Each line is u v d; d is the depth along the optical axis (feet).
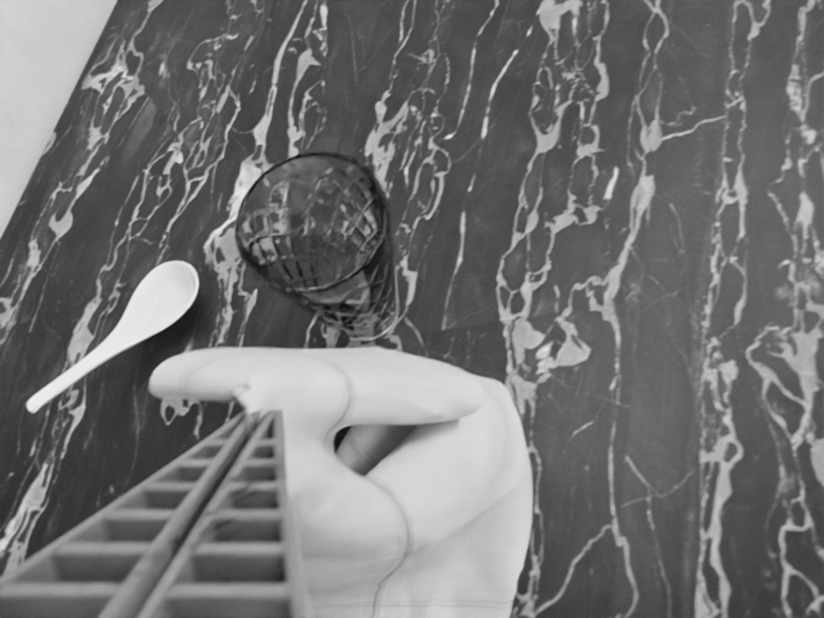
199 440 1.258
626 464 1.125
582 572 1.071
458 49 1.533
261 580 0.323
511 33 1.527
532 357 1.222
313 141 1.493
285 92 1.562
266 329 1.328
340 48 1.589
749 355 1.164
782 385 1.136
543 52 1.492
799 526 1.050
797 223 1.245
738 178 1.299
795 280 1.203
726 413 1.132
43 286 1.452
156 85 1.634
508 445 1.005
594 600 1.053
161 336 1.358
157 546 0.321
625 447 1.136
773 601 1.016
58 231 1.504
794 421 1.111
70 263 1.465
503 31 1.533
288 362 0.591
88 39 2.338
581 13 1.518
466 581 1.075
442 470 0.861
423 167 1.421
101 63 1.694
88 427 1.304
